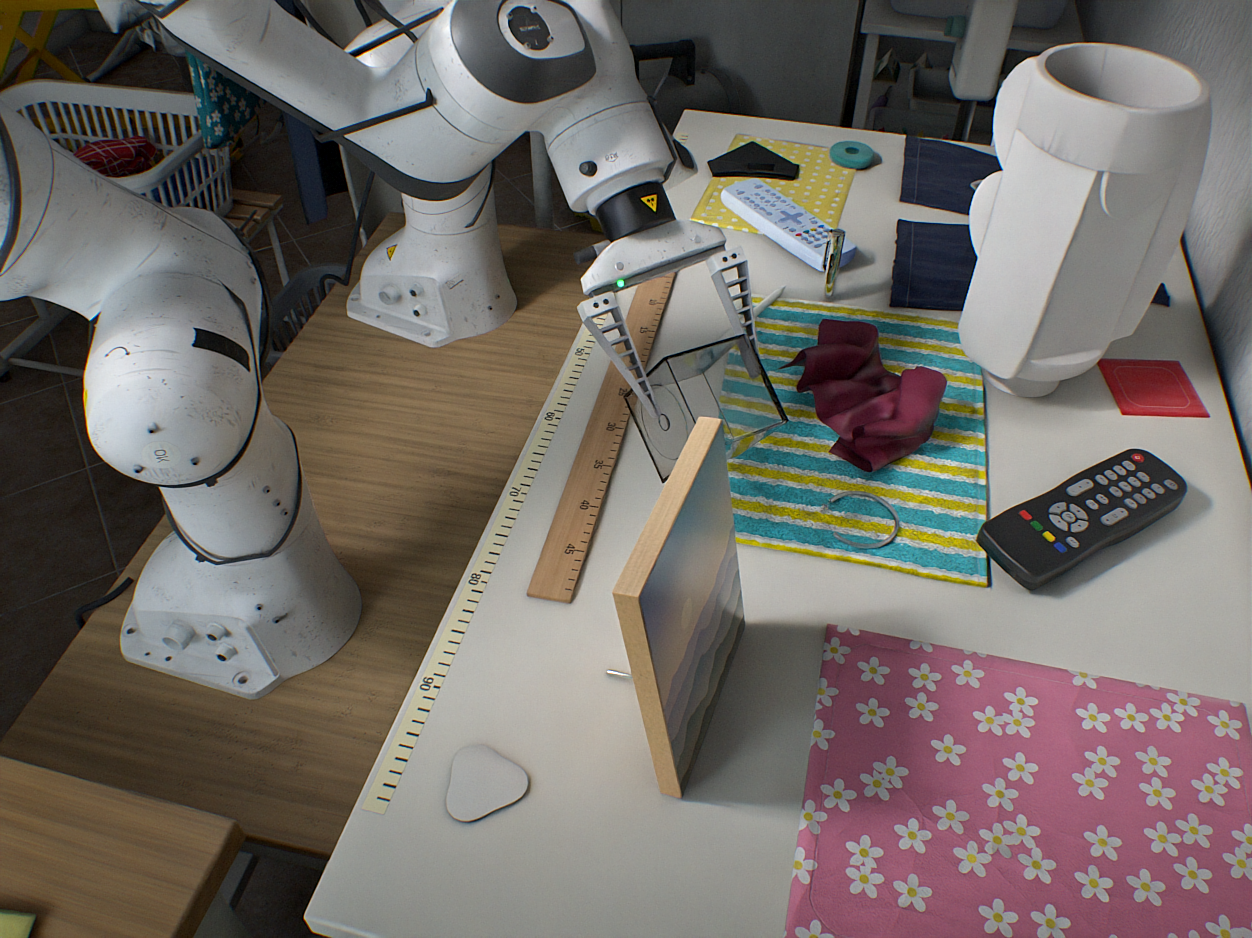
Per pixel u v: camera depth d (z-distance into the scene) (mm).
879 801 641
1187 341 1009
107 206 637
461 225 1174
